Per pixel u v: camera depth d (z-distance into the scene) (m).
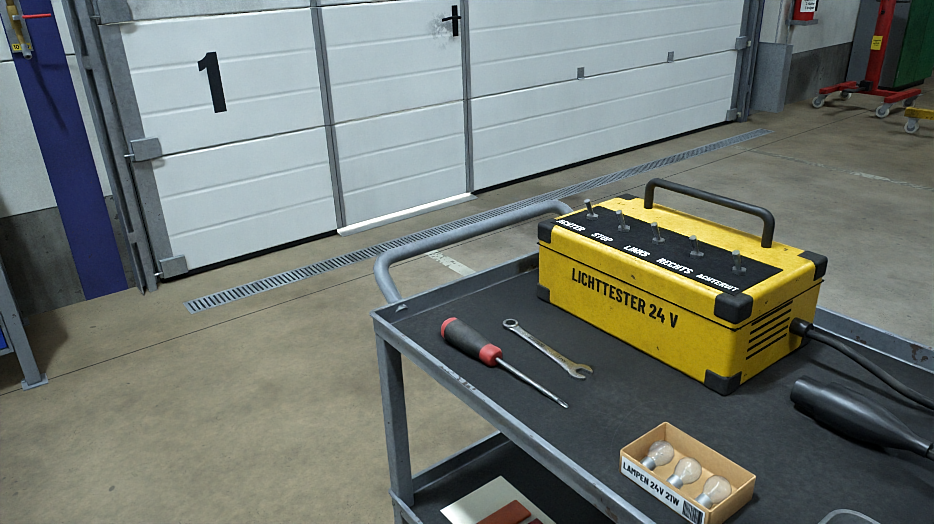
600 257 0.932
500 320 1.012
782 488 0.685
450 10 3.642
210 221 3.215
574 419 0.795
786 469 0.709
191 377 2.464
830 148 4.845
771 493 0.679
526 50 4.045
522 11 3.935
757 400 0.817
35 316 2.928
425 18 3.566
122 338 2.734
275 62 3.162
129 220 2.996
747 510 0.660
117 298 3.059
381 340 0.991
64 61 2.712
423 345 0.955
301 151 3.382
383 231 3.686
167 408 2.299
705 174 4.400
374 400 2.302
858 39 6.458
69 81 2.744
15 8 2.508
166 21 2.834
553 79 4.249
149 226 3.052
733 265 0.860
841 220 3.617
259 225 3.371
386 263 1.047
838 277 3.017
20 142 2.710
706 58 5.121
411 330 0.994
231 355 2.591
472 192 4.153
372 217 3.760
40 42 2.645
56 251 2.915
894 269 3.070
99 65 2.701
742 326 0.793
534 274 1.150
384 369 1.012
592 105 4.538
